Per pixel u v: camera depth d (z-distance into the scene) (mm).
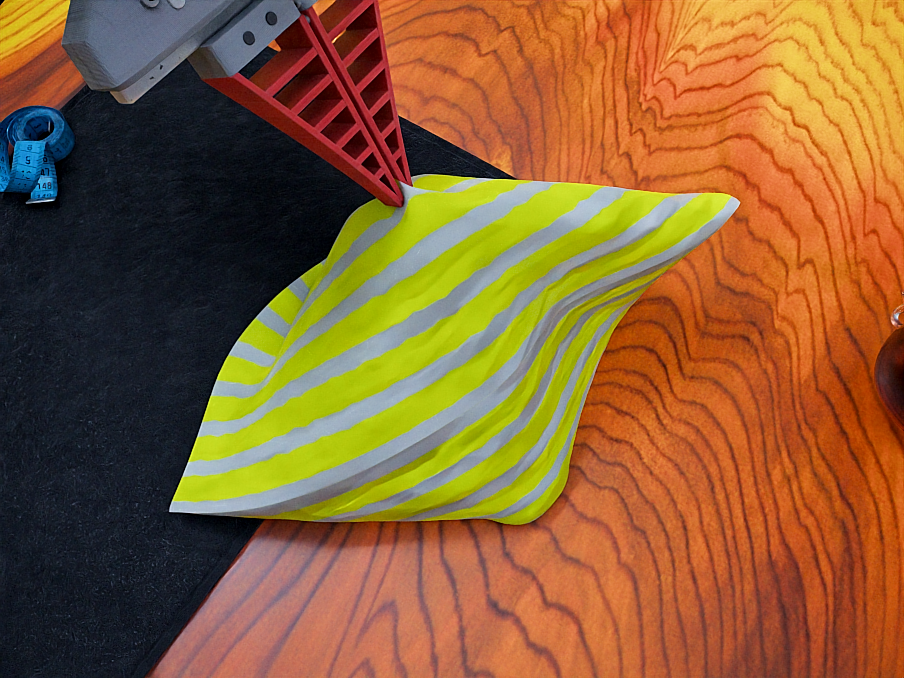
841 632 409
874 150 540
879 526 432
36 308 485
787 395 464
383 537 430
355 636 408
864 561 424
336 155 295
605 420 458
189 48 246
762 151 540
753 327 483
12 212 515
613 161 536
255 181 525
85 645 403
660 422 457
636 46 580
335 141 293
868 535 430
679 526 432
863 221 516
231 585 419
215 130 543
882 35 584
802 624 411
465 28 588
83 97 555
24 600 412
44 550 423
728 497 439
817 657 404
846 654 405
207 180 525
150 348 473
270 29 257
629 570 422
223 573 421
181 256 500
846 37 584
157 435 450
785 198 523
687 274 499
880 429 456
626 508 436
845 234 511
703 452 450
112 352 472
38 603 412
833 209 520
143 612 410
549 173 532
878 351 476
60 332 478
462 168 529
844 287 495
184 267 497
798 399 463
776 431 455
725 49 579
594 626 410
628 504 437
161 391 462
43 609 411
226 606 415
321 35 273
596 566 423
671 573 422
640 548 427
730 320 485
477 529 432
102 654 401
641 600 416
